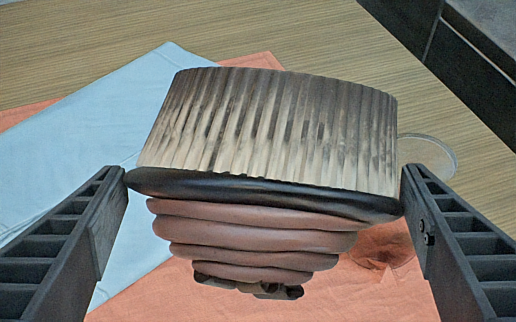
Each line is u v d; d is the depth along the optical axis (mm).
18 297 130
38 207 571
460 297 135
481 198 603
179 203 172
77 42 718
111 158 609
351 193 167
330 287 538
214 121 168
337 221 172
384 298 533
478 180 617
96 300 511
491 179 618
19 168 597
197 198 169
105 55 706
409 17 822
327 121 167
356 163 169
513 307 131
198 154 168
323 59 715
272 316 519
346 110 170
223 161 164
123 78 674
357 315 523
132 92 664
